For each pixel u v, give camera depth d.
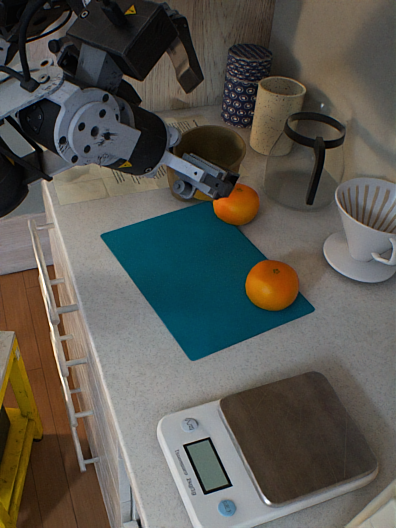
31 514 1.385
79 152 0.351
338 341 0.574
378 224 0.626
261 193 0.738
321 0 0.650
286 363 0.558
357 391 0.534
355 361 0.557
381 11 0.548
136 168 0.418
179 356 0.567
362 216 0.628
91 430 1.135
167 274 0.640
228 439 0.486
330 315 0.597
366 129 0.653
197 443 0.484
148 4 0.315
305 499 0.448
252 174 0.767
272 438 0.474
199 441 0.485
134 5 0.320
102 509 1.389
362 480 0.457
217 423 0.496
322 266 0.646
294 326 0.588
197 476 0.465
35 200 1.706
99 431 0.889
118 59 0.331
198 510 0.446
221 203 0.667
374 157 0.654
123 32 0.322
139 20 0.317
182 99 0.880
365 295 0.615
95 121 0.342
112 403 0.534
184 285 0.628
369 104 0.631
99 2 0.337
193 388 0.542
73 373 1.382
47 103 0.336
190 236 0.681
